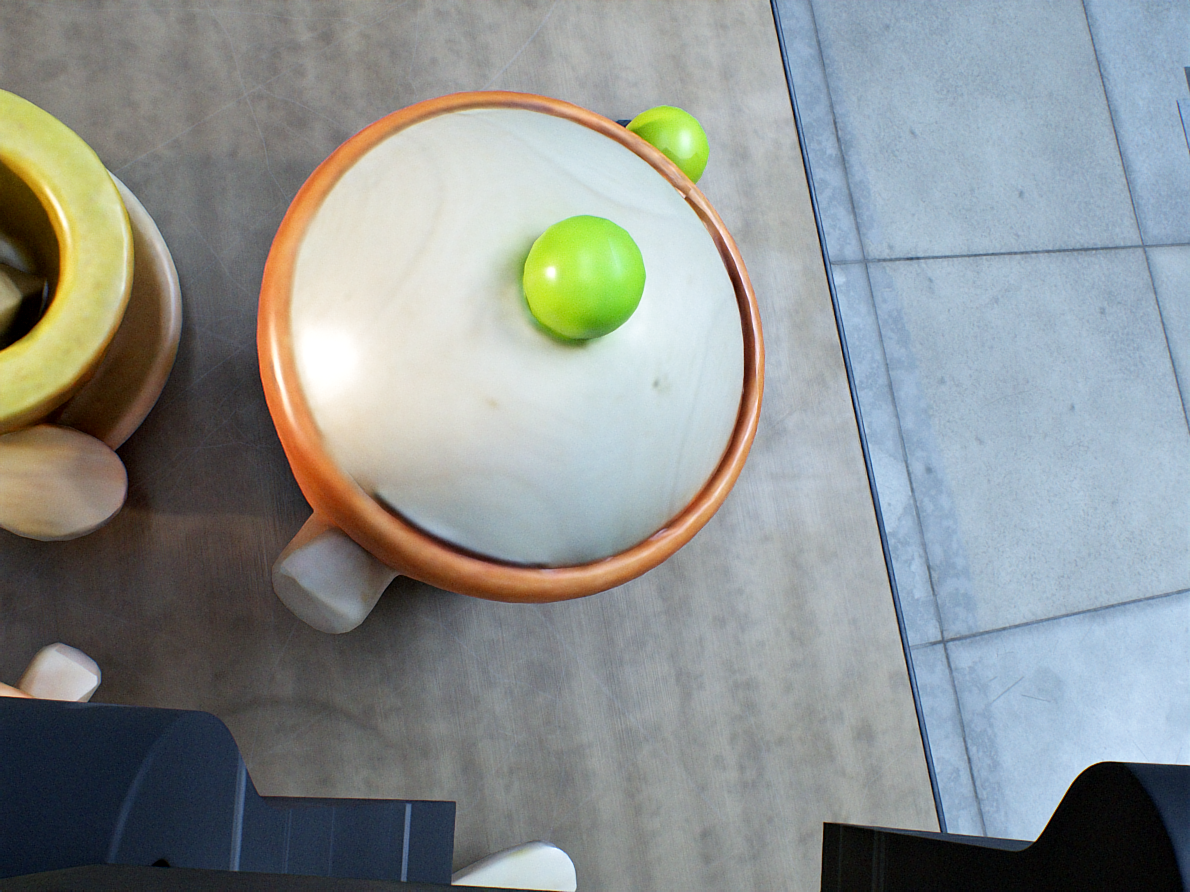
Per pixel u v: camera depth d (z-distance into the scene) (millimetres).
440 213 146
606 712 225
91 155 176
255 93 225
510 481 146
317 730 206
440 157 152
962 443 1386
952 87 1493
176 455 206
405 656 214
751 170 263
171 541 203
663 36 262
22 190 178
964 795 1289
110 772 67
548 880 196
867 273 1386
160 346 199
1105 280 1522
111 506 185
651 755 227
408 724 212
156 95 218
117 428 193
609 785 223
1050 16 1584
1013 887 85
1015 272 1469
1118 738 1381
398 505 149
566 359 144
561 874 197
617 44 257
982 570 1359
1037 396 1441
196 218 216
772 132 268
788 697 240
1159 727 1406
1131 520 1456
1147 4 1659
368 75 234
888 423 1353
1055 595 1390
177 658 200
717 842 228
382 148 157
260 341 152
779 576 245
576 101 250
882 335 1375
